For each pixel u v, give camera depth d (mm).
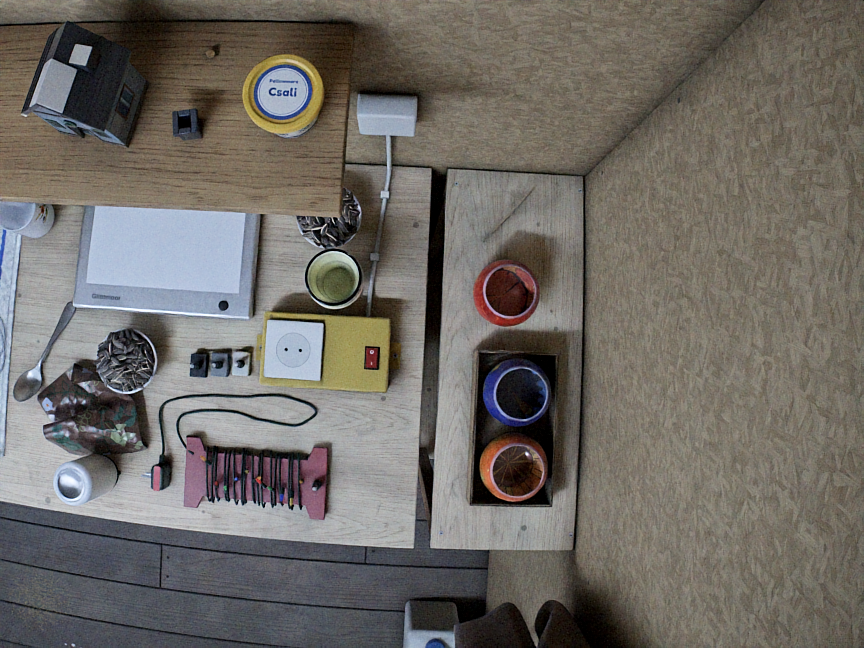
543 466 913
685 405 640
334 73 605
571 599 961
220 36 613
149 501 992
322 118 598
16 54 614
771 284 493
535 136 909
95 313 1046
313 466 986
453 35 632
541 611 885
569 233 1063
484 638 813
